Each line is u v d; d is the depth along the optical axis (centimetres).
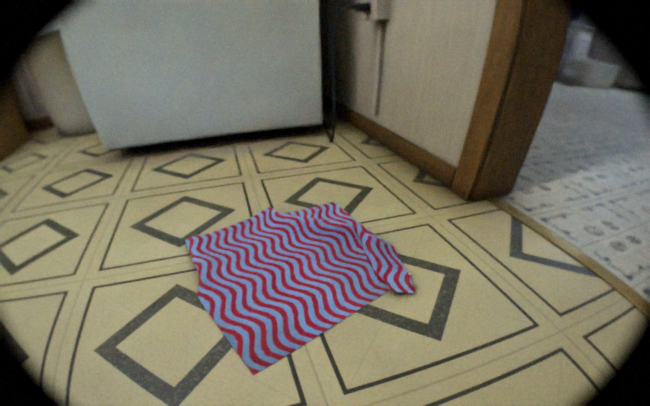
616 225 52.9
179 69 75.9
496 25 42.8
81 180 75.7
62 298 40.4
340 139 97.0
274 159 83.6
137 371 31.2
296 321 37.3
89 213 61.0
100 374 30.5
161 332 36.0
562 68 222.0
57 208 63.2
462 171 60.6
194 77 78.4
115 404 27.5
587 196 62.8
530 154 84.3
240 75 81.6
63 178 77.4
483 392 28.6
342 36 100.0
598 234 50.8
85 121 111.1
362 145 91.8
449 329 35.8
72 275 44.7
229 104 85.9
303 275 44.4
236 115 88.6
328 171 76.0
